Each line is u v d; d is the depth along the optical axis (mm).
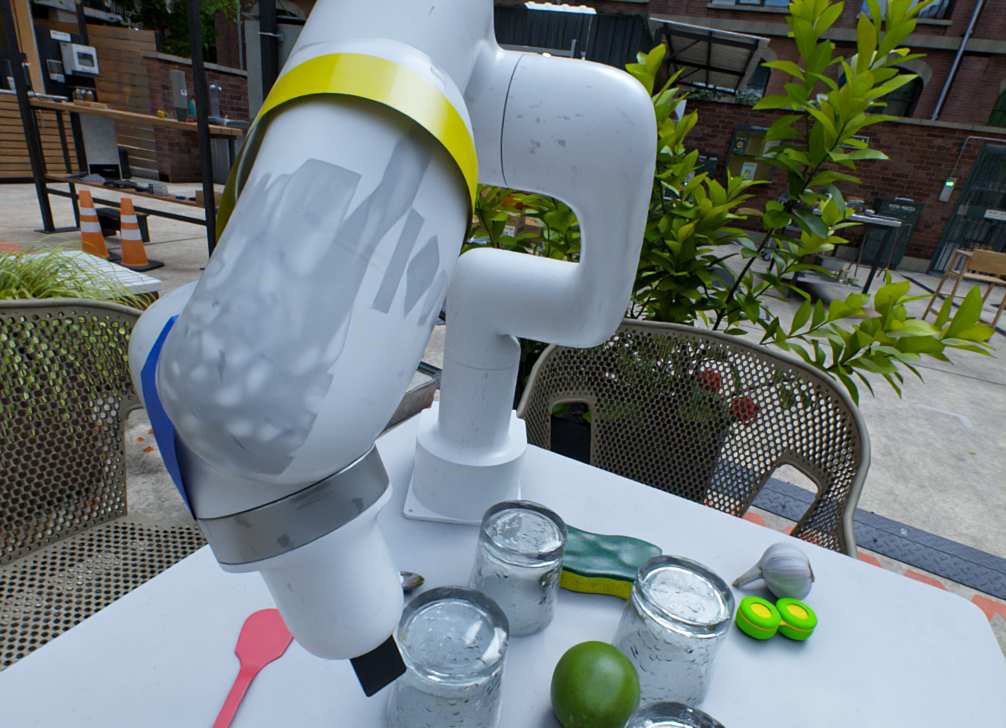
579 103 320
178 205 6203
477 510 596
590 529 622
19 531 854
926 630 545
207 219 3896
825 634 523
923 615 564
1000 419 3294
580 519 637
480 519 603
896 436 2863
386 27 239
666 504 687
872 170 8979
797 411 1081
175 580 482
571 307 494
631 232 386
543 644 471
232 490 204
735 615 530
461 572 535
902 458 2632
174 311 192
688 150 9682
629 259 416
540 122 326
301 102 180
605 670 383
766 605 513
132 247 3768
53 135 6333
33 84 7435
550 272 511
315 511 212
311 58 191
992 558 1892
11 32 3868
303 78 183
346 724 387
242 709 387
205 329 160
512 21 6266
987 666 512
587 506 662
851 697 462
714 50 5673
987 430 3104
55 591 807
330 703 399
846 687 470
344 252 173
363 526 225
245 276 161
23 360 847
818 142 1193
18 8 7083
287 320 162
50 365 868
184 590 474
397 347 185
